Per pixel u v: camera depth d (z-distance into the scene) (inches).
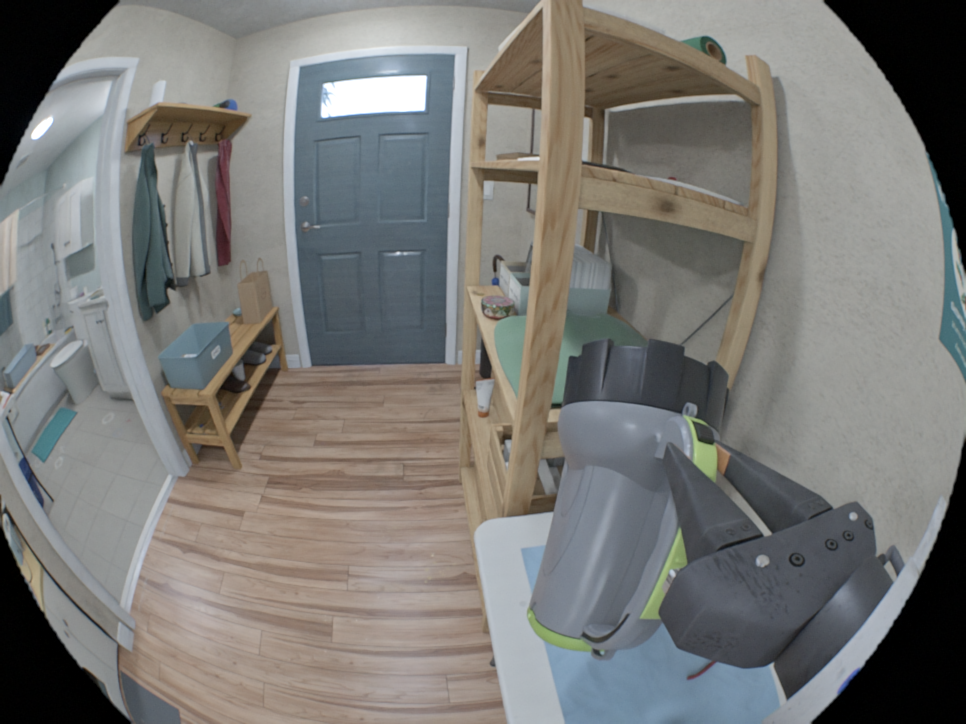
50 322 68.37
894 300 8.13
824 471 13.95
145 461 56.67
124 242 37.82
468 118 73.59
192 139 50.77
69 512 33.03
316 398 85.27
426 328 97.32
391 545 52.21
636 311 40.07
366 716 25.98
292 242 81.46
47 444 44.27
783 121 13.91
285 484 60.61
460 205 83.57
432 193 81.46
